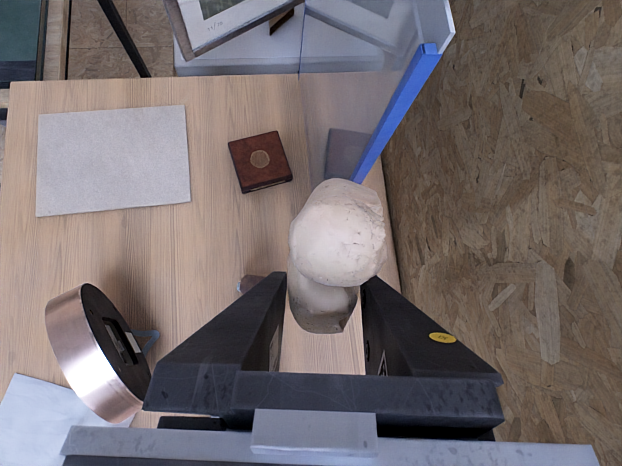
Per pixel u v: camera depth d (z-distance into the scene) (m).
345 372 0.551
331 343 0.559
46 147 0.581
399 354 0.086
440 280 0.453
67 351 0.343
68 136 0.588
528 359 0.303
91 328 0.355
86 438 0.067
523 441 0.317
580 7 0.229
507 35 0.297
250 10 0.598
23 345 0.518
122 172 0.583
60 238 0.556
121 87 0.622
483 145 0.342
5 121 1.003
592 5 0.220
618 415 0.224
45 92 0.607
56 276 0.543
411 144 0.509
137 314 0.542
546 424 0.288
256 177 0.579
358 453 0.062
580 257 0.244
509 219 0.313
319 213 0.102
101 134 0.594
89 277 0.547
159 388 0.073
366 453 0.062
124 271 0.554
